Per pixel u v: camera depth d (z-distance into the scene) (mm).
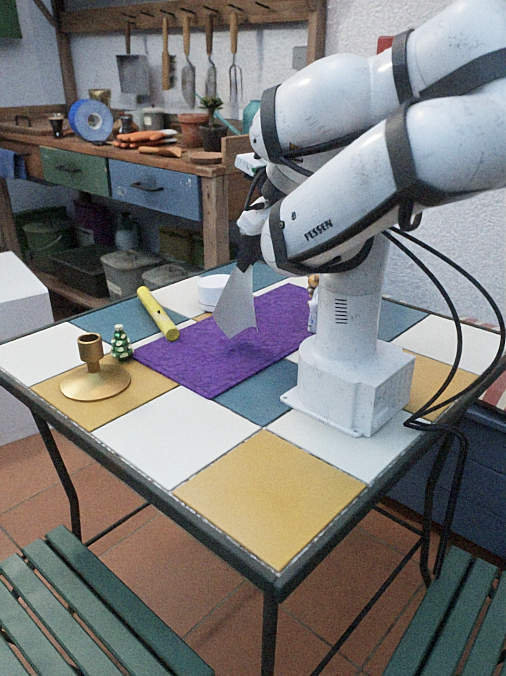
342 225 479
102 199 2785
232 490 598
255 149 637
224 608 1265
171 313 1014
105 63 2399
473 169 408
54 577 813
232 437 682
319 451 658
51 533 888
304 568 511
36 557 845
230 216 1584
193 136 1787
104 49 2373
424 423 697
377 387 650
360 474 621
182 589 1310
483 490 1276
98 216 2612
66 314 2720
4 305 1623
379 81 518
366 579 1337
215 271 1216
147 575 1346
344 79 517
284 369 832
